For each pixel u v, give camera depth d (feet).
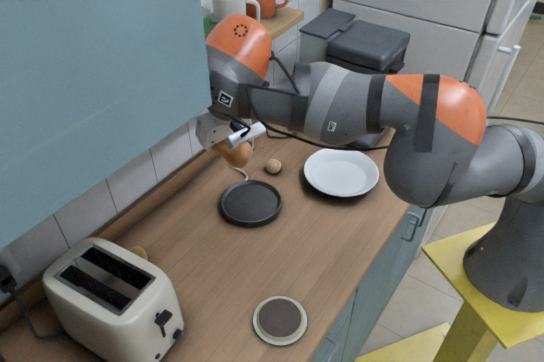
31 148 1.837
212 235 4.215
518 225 3.612
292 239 4.181
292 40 5.453
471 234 4.478
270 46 2.826
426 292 7.251
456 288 4.041
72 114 1.928
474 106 2.418
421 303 7.109
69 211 3.650
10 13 1.575
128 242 4.159
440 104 2.431
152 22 2.085
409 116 2.496
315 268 3.948
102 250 3.294
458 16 4.987
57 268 3.187
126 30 1.985
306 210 4.446
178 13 2.194
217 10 3.635
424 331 6.729
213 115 3.148
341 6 5.683
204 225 4.304
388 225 4.310
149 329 3.041
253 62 2.734
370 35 4.631
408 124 2.515
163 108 2.364
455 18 5.015
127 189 4.093
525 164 2.735
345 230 4.262
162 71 2.255
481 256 3.987
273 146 5.171
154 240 4.174
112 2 1.876
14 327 3.569
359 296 4.338
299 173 4.839
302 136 5.306
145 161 4.138
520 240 3.614
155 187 4.395
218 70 2.656
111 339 2.981
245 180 4.650
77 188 2.110
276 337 3.435
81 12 1.782
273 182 4.737
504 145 2.750
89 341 3.248
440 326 6.789
